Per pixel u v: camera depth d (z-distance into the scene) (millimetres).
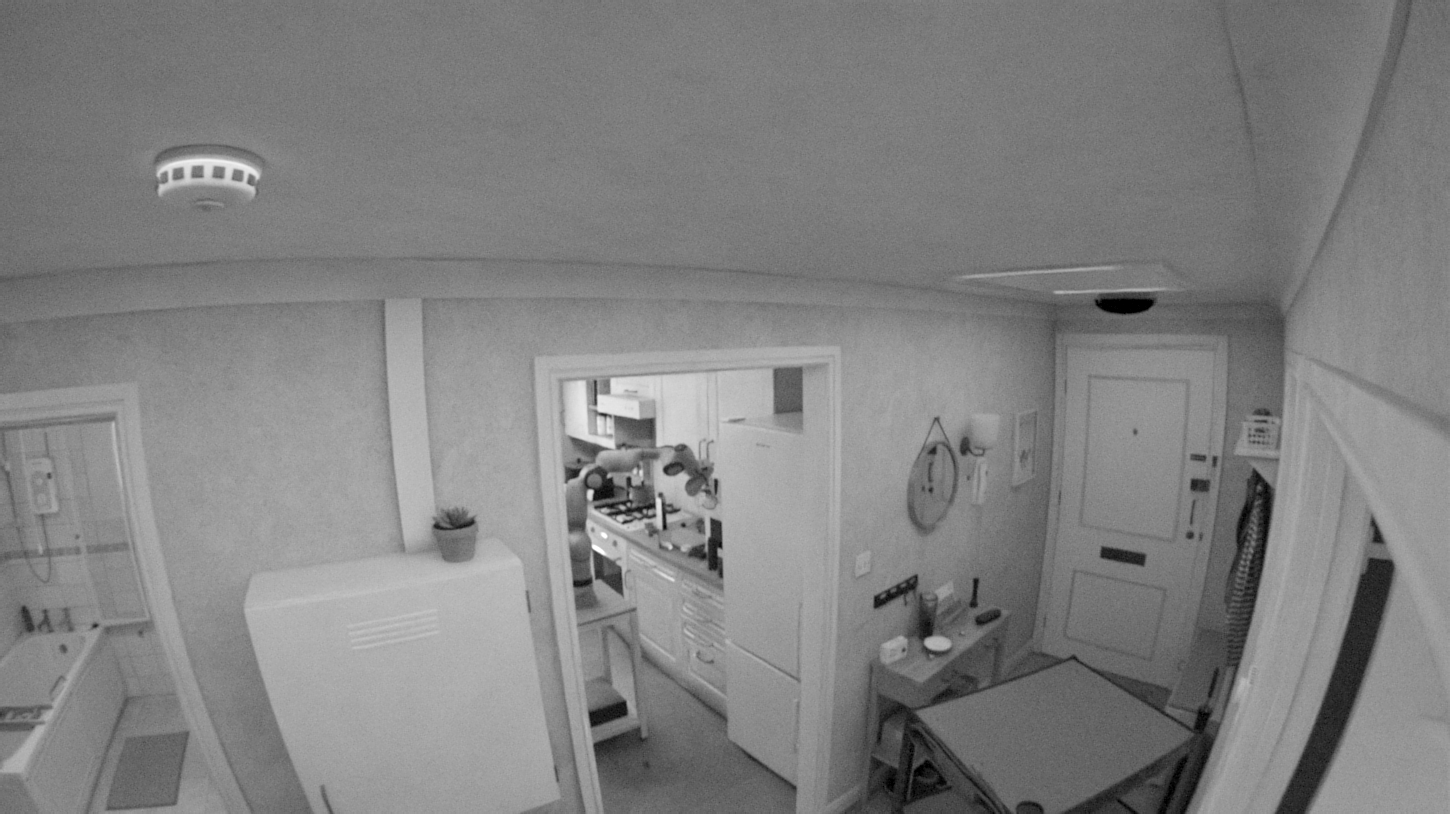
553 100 411
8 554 1684
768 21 309
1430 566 81
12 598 1633
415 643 981
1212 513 2499
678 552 3260
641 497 4147
